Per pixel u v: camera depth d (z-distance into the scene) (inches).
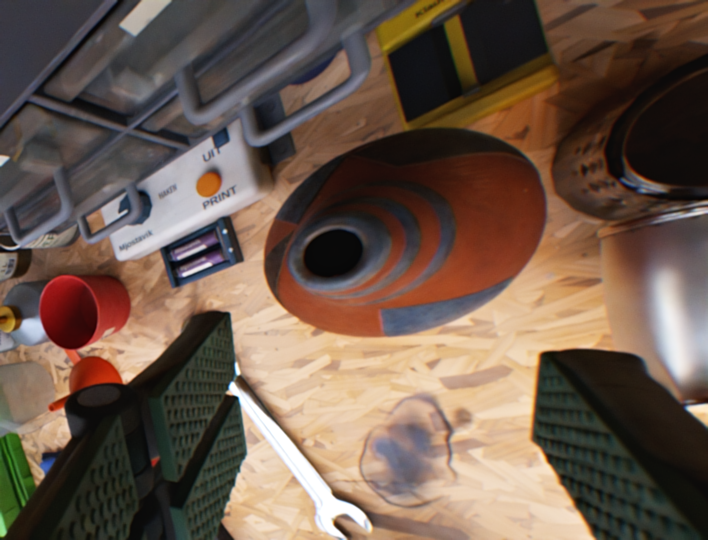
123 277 22.12
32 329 23.29
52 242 22.13
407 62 13.90
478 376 14.86
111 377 23.36
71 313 23.67
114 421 3.95
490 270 10.20
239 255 17.99
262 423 18.82
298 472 18.40
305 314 12.49
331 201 9.55
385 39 13.95
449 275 10.14
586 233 13.06
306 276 8.20
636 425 3.56
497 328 14.38
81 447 3.67
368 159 10.93
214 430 5.81
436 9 13.25
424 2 13.37
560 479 4.39
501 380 14.58
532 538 15.02
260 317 18.35
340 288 7.99
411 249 8.36
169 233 18.17
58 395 26.97
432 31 13.53
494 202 9.83
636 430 3.52
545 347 13.91
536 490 14.70
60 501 3.06
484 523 15.61
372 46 14.91
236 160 16.02
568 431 4.20
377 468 17.03
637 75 12.17
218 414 6.11
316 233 8.00
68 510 3.01
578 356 4.44
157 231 18.39
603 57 12.42
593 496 3.82
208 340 5.38
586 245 13.10
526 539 15.11
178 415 4.48
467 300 10.60
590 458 3.83
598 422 3.75
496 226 9.87
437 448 15.86
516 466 14.83
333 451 17.78
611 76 12.40
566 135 12.94
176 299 20.51
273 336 18.19
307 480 18.26
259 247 17.86
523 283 13.89
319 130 16.05
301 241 8.14
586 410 3.93
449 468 15.78
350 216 7.69
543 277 13.65
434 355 15.36
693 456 3.21
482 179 9.89
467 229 9.75
